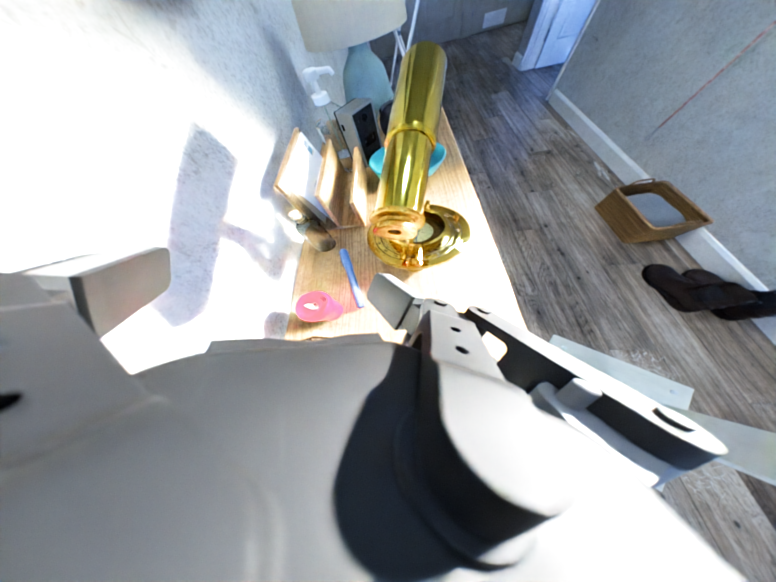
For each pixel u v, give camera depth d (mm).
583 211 1153
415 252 281
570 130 1481
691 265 923
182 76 202
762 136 728
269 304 279
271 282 288
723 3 773
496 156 1498
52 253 116
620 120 1179
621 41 1122
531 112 1665
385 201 134
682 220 916
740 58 752
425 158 145
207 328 194
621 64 1137
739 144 779
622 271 966
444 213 305
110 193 142
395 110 152
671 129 966
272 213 310
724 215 839
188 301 181
